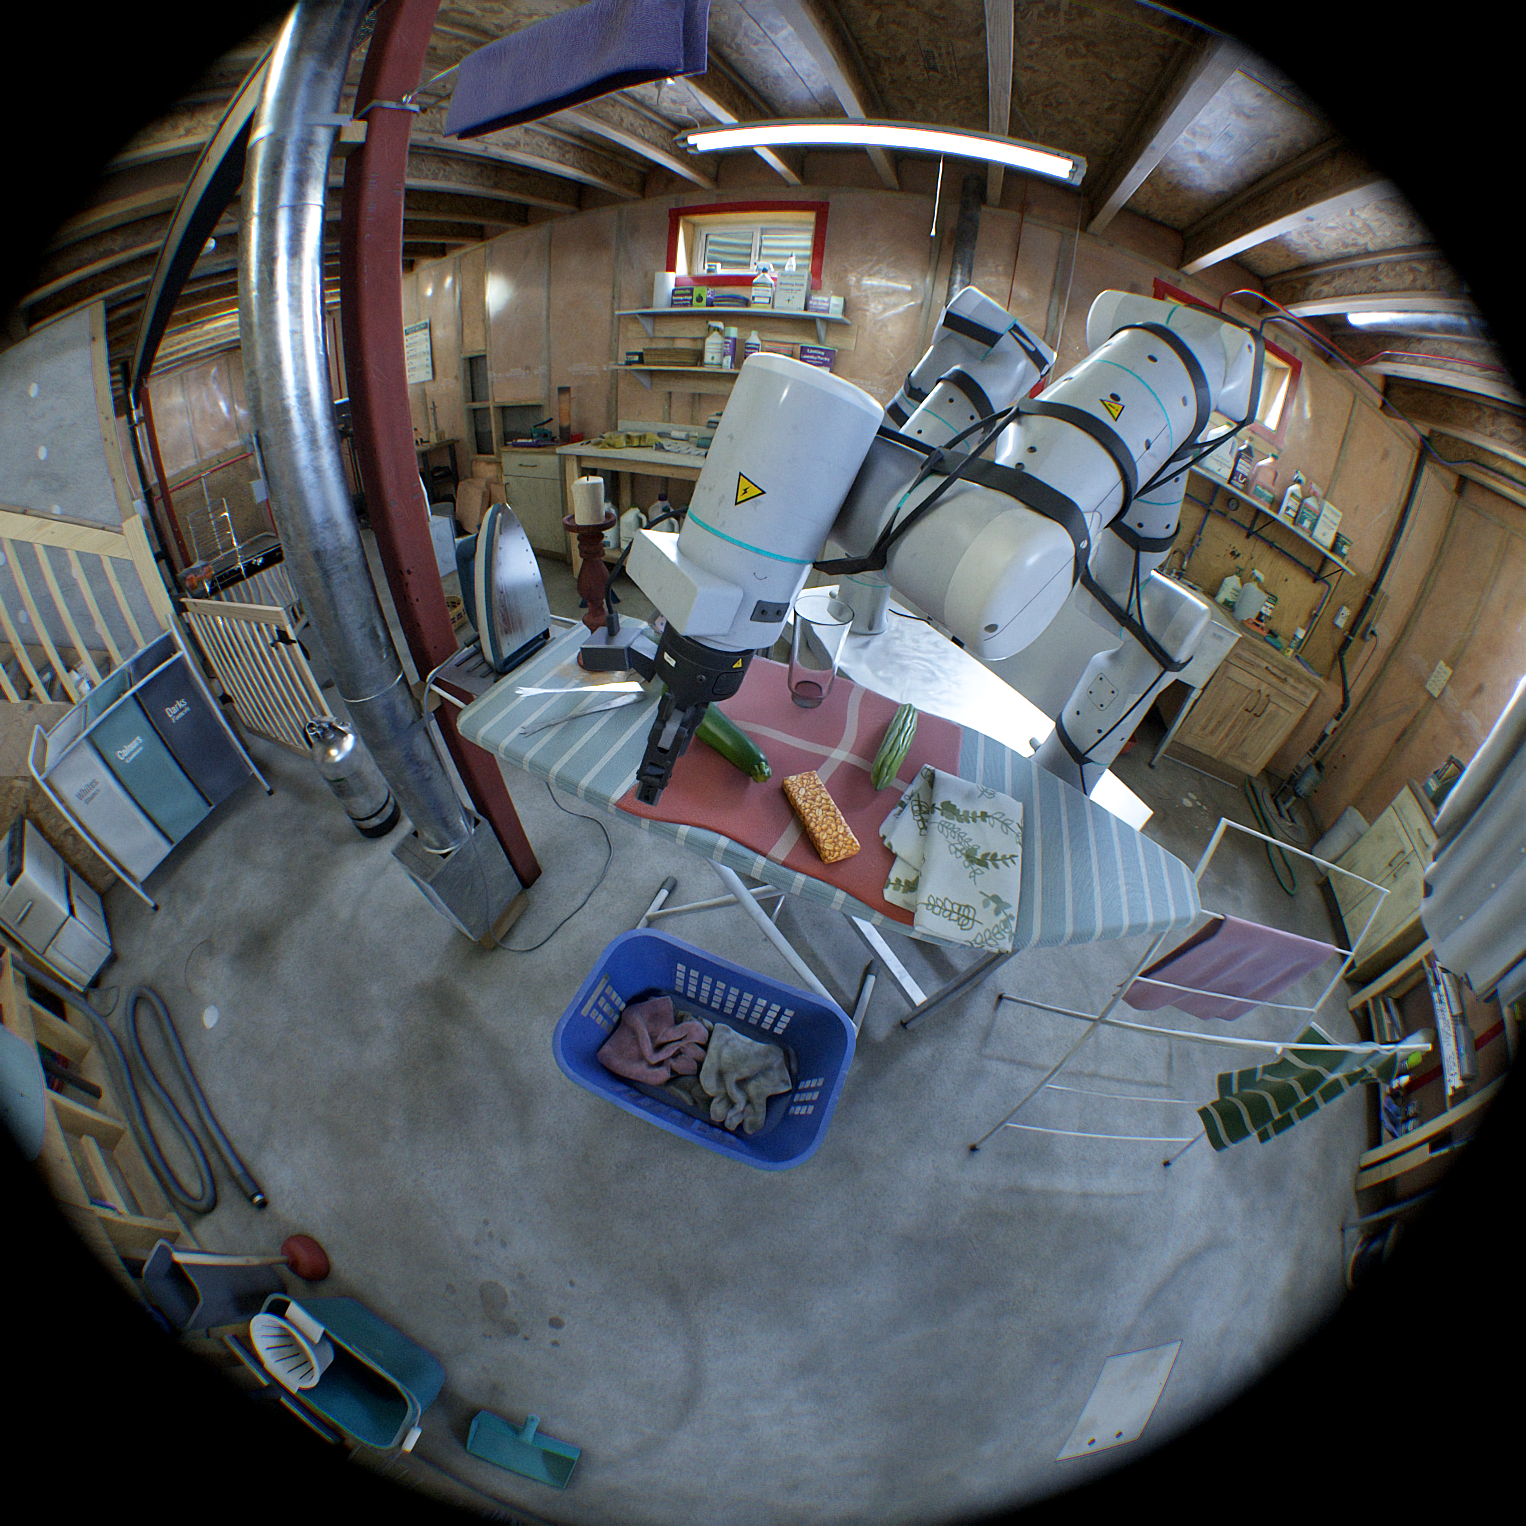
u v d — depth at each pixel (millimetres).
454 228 1837
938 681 995
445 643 793
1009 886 454
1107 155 609
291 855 1214
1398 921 661
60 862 501
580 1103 883
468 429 3173
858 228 1543
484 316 2469
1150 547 449
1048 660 1767
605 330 2333
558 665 714
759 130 711
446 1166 681
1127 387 213
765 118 987
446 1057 896
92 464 626
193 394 2184
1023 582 227
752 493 268
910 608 1859
